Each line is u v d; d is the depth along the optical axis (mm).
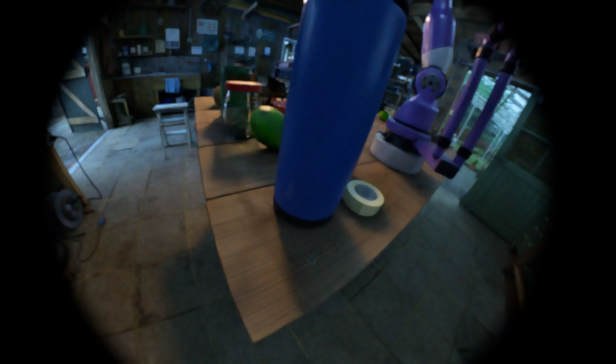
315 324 637
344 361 501
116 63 1696
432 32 205
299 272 123
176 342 431
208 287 677
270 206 179
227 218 153
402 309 722
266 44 3252
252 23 2761
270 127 245
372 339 587
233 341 509
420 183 314
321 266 131
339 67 77
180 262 733
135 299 496
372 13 58
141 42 1838
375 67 77
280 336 569
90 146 1325
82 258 497
